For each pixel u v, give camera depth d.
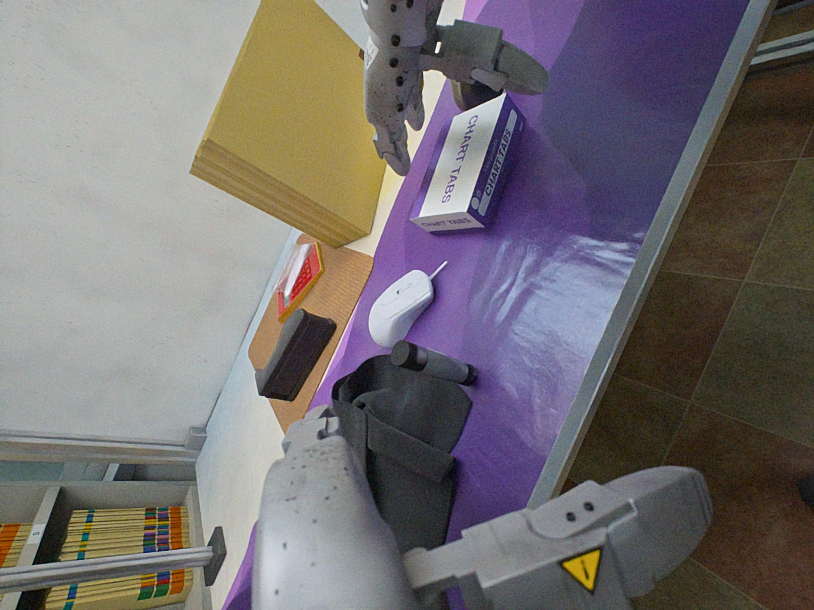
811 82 0.792
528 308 0.284
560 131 0.317
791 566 0.603
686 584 0.689
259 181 0.445
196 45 0.657
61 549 0.700
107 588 0.660
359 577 0.078
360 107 0.534
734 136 0.871
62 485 0.800
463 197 0.329
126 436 0.758
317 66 0.487
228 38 0.678
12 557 0.645
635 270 0.239
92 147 0.612
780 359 0.691
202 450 0.810
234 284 0.802
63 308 0.645
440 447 0.302
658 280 0.895
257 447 0.589
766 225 0.771
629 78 0.282
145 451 0.746
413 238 0.439
